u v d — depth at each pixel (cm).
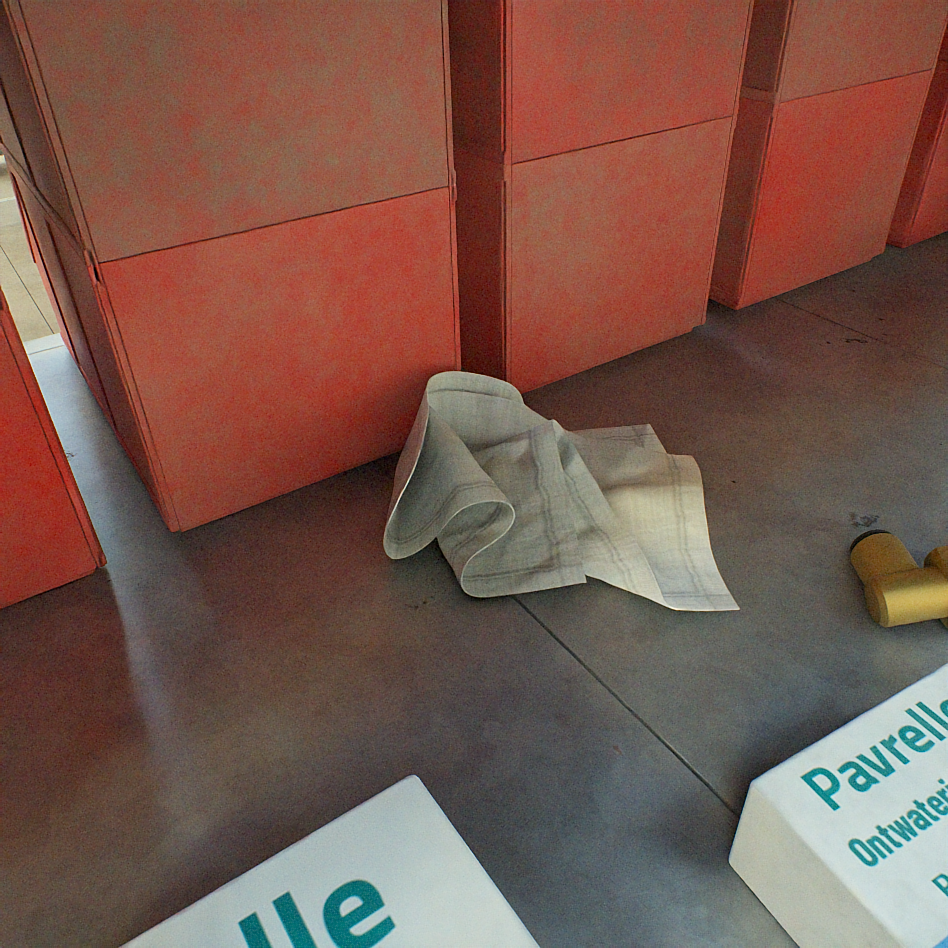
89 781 26.3
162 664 30.1
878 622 30.2
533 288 41.0
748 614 31.4
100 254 28.2
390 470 39.6
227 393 33.4
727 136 43.4
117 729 27.8
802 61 44.4
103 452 41.4
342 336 35.1
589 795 25.4
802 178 49.2
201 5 26.2
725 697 28.3
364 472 39.5
